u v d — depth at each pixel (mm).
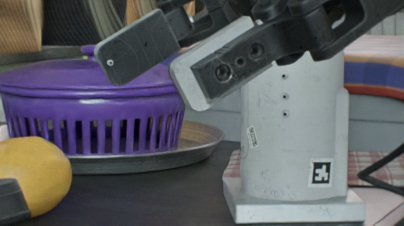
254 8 363
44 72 1041
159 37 444
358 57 1252
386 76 1213
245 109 838
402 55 1255
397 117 1216
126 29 438
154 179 995
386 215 842
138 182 980
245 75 355
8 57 1463
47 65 1078
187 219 826
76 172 1012
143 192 933
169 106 1056
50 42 1502
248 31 358
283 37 355
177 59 354
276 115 812
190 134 1228
